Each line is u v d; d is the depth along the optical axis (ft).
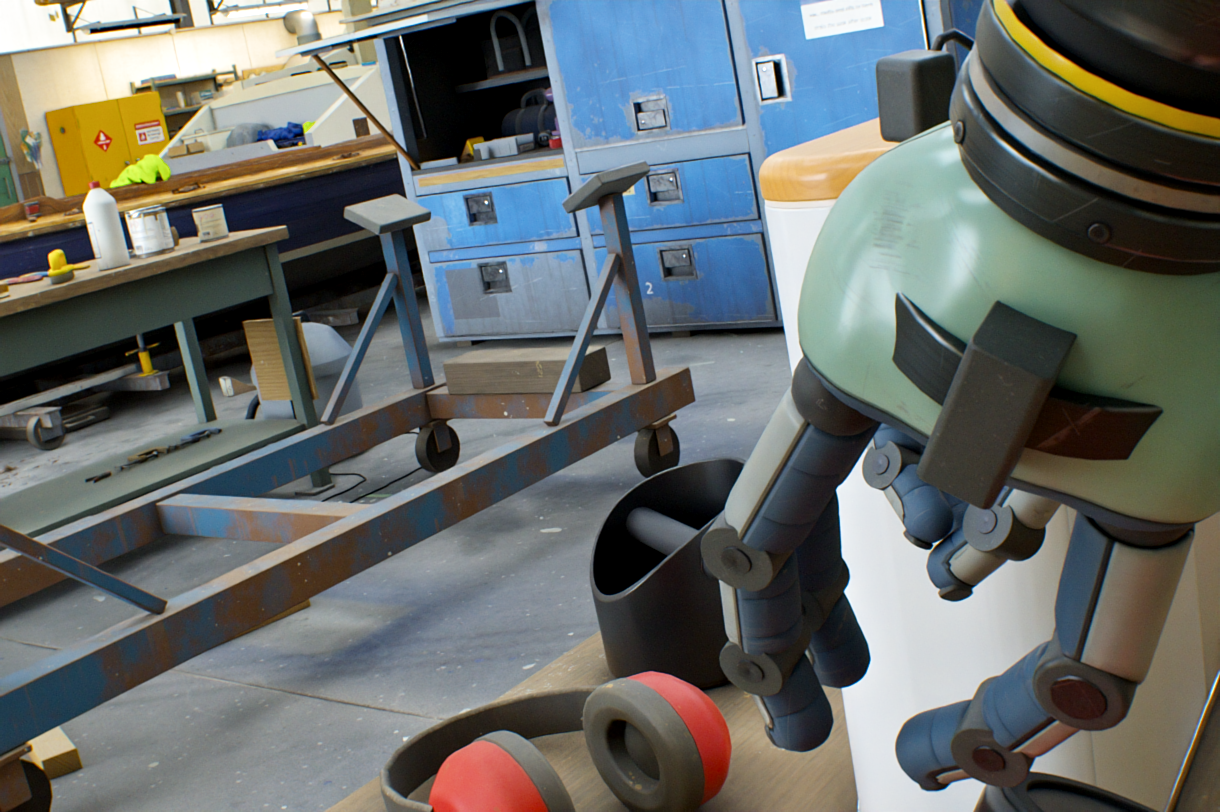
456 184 20.887
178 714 9.811
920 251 0.833
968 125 0.780
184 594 9.400
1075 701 1.006
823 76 16.958
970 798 2.067
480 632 10.307
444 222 21.165
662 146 18.630
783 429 0.967
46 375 22.364
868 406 0.901
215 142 38.119
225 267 14.118
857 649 1.188
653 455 13.006
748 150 17.904
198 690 10.181
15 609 12.886
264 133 37.312
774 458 0.983
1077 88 0.708
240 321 25.532
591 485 13.418
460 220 20.970
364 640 10.568
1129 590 0.931
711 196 18.351
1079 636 0.973
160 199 20.037
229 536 11.609
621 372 18.022
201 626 9.228
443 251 21.415
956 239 0.810
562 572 11.232
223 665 10.580
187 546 13.898
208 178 21.363
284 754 8.882
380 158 23.250
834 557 1.144
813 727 1.136
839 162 1.902
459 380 14.072
